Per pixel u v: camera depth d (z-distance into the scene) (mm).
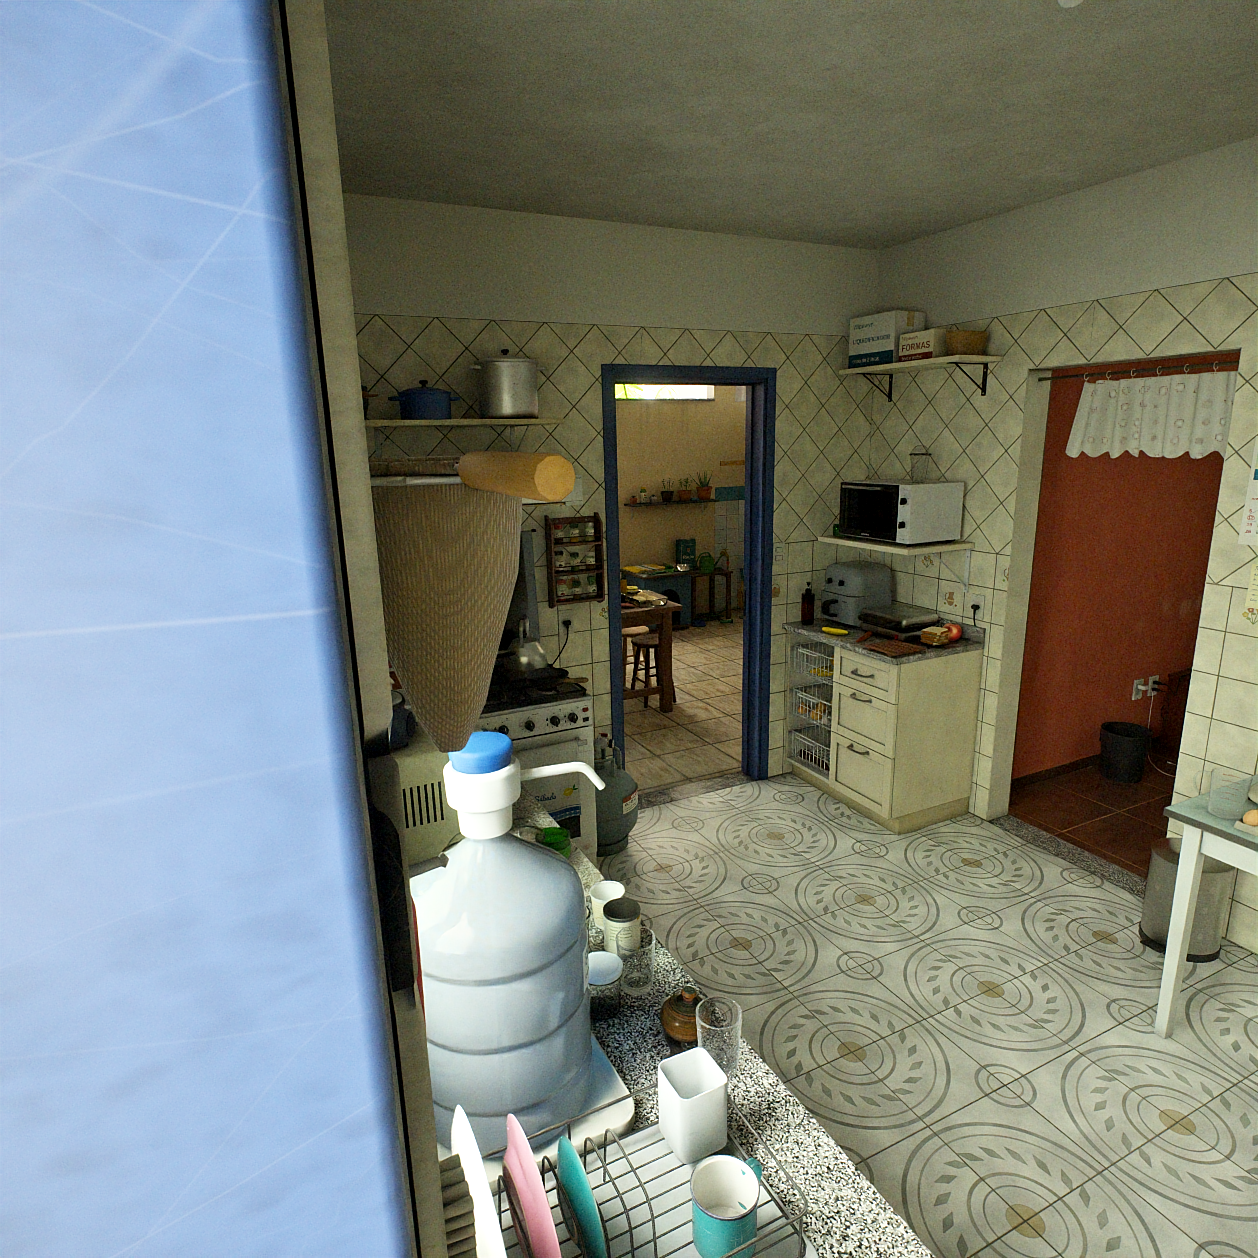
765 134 2428
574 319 3377
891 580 4068
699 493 8048
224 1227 83
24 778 67
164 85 61
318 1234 88
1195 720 2919
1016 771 4160
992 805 3842
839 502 4215
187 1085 78
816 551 4213
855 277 3971
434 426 3154
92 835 70
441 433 3227
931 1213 1922
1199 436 2848
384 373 3085
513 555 413
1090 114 2329
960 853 3559
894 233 3669
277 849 77
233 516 70
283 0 162
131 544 67
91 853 70
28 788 67
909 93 2157
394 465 355
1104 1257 1812
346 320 140
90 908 71
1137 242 2895
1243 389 2650
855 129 2404
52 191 60
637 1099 1189
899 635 3732
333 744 78
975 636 3730
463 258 3129
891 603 4234
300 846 78
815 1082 2318
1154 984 2695
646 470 7866
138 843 72
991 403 3528
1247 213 2581
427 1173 183
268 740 75
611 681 3807
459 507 377
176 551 68
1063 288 3167
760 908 3178
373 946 85
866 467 4248
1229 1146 2083
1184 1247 1830
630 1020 1351
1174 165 2755
